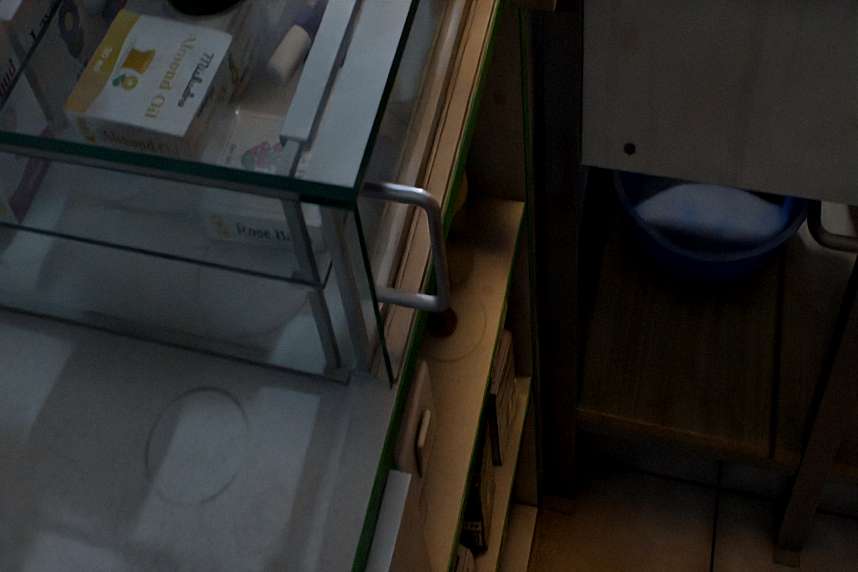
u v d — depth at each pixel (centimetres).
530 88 98.8
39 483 61.1
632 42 93.7
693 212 152.7
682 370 139.9
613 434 141.8
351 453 59.5
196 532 58.2
